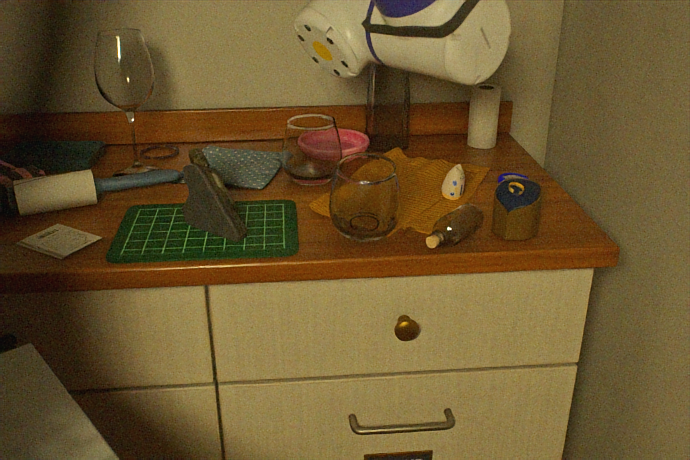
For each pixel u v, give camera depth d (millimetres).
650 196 984
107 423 996
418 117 1307
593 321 1186
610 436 1139
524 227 918
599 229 956
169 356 957
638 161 1014
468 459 1083
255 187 1083
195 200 936
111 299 913
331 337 967
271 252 891
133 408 989
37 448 619
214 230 935
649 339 1003
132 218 985
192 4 1204
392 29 733
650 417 1008
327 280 928
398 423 1041
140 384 973
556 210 1013
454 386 1021
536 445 1083
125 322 929
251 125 1287
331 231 953
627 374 1073
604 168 1123
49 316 916
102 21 1204
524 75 1306
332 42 806
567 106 1259
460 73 718
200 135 1287
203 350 958
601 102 1124
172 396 986
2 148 1266
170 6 1203
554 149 1328
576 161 1229
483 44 723
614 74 1076
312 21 804
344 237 936
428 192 1069
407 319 937
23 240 920
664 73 936
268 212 1002
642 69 992
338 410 1021
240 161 1187
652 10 960
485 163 1188
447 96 1311
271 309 940
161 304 922
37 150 1240
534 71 1305
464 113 1311
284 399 1005
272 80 1271
